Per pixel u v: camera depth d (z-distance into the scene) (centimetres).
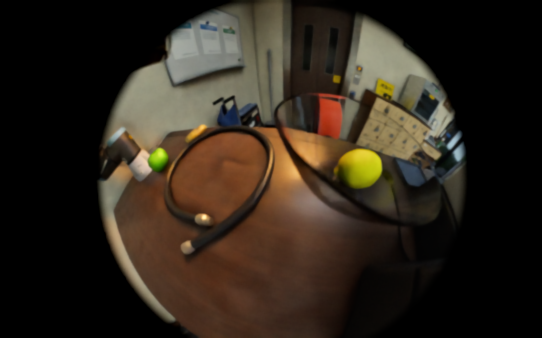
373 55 54.0
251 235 16.1
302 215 18.1
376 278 7.9
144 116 23.9
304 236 16.0
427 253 7.5
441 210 7.4
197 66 38.4
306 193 20.4
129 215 14.1
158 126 34.4
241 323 7.2
